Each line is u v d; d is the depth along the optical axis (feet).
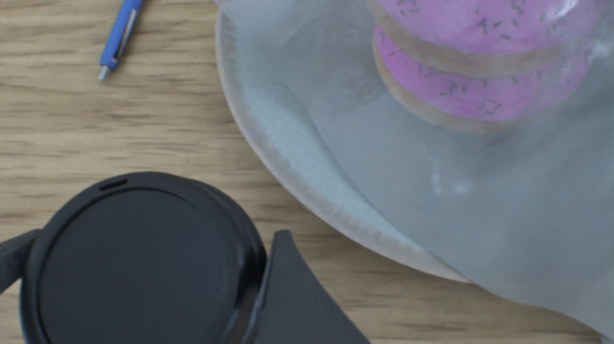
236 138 0.803
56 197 0.783
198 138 0.809
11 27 0.943
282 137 0.637
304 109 0.684
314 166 0.620
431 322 0.662
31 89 0.877
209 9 0.924
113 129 0.828
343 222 0.566
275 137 0.632
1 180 0.803
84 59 0.896
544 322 0.652
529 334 0.647
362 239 0.553
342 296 0.685
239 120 0.630
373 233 0.562
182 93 0.848
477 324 0.657
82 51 0.904
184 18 0.919
